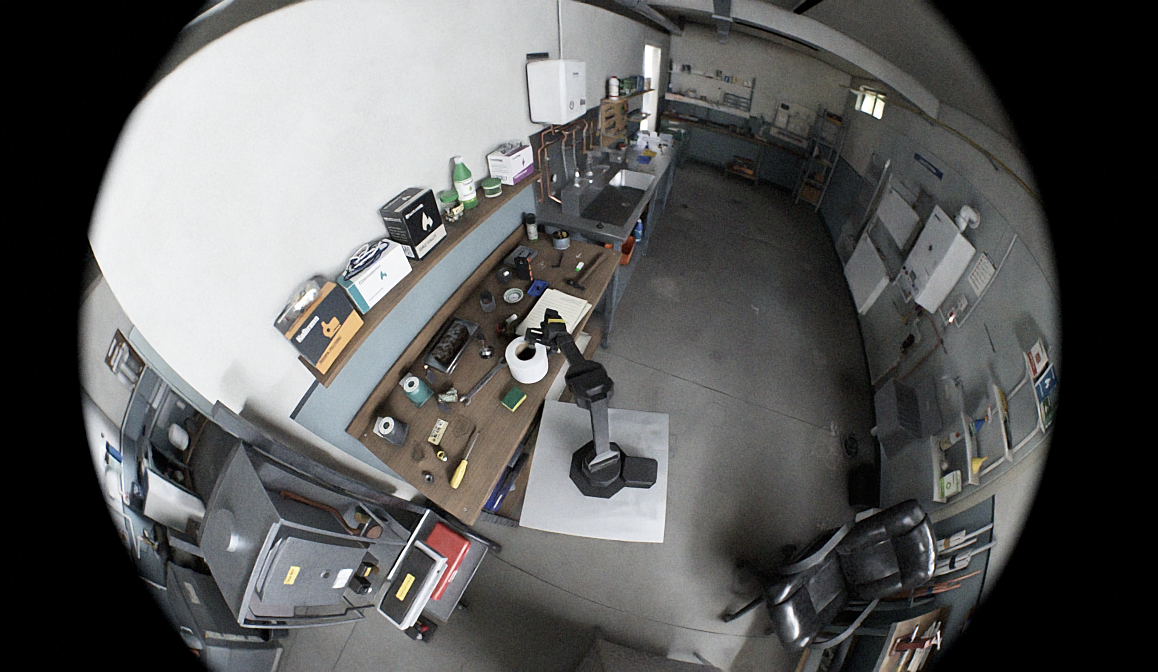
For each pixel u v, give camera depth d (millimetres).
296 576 366
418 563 799
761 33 2210
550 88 1185
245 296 480
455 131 987
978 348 598
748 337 2344
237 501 314
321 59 374
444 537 1204
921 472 902
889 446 1264
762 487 1587
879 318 1961
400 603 687
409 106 743
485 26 787
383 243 813
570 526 859
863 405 1826
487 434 1035
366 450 1078
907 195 1450
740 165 4169
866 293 2116
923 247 1113
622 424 1077
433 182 1012
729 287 2723
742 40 2691
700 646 997
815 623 629
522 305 1416
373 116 645
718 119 4028
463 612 1168
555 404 1136
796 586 792
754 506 1518
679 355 2262
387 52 541
